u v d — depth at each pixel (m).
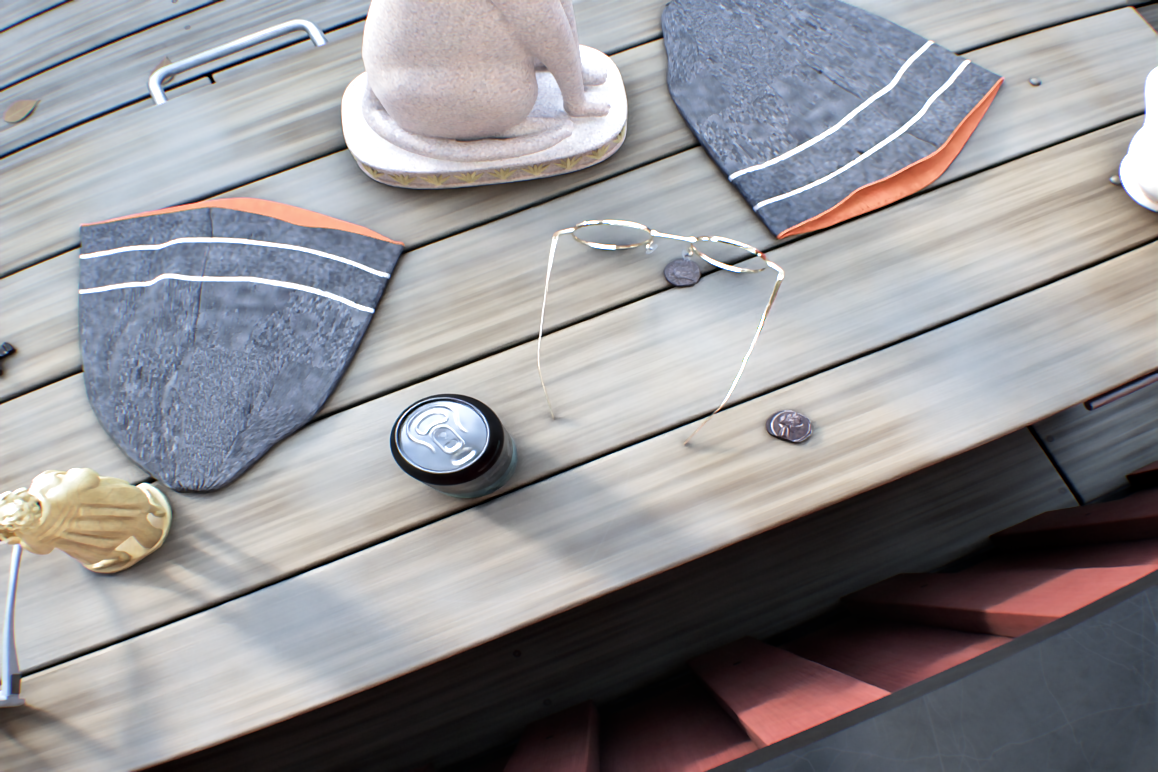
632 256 0.622
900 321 0.605
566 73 0.556
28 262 0.634
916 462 0.581
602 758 0.731
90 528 0.499
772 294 0.579
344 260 0.616
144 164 0.650
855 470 0.580
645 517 0.577
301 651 0.562
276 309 0.606
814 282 0.613
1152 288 0.606
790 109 0.633
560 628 1.005
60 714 0.554
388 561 0.574
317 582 0.572
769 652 0.800
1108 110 0.641
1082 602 0.503
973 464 1.038
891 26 0.654
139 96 1.192
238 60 1.202
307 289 0.610
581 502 0.580
